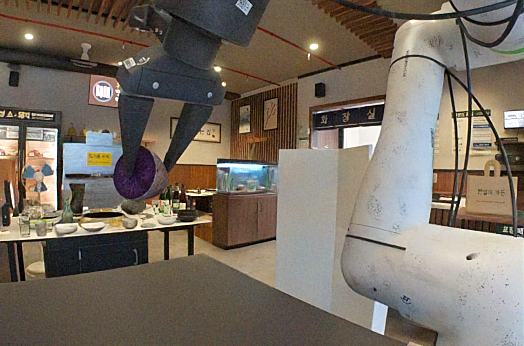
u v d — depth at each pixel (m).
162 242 4.002
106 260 1.690
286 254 1.433
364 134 6.280
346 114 4.458
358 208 0.419
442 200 1.864
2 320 0.456
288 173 1.423
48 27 3.030
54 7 2.607
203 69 0.259
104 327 0.512
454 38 0.380
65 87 4.441
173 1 0.190
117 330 0.509
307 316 0.610
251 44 3.862
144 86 0.227
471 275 0.250
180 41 0.224
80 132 4.541
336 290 1.285
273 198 4.265
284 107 5.474
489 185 1.227
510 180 0.289
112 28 3.268
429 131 0.406
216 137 6.697
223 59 4.452
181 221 1.972
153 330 0.526
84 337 0.466
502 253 0.239
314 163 1.364
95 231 1.522
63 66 3.802
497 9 0.185
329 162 1.333
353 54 4.014
